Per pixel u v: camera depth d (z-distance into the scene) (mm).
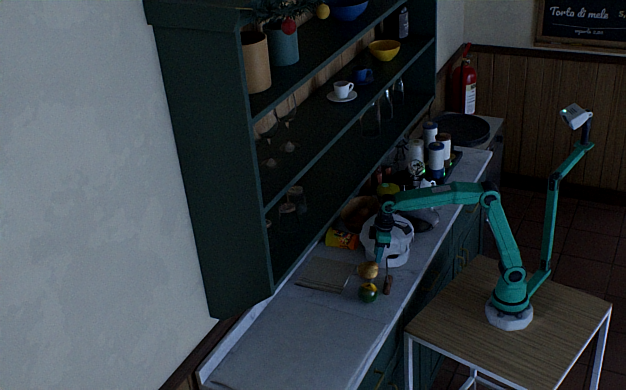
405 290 2735
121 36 1824
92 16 1723
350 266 2884
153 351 2186
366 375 2480
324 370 2399
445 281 3309
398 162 3606
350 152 2989
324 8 1959
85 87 1743
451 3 4321
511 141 4894
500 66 4667
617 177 4674
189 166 2124
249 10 1790
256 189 2043
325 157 2969
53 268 1751
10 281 1638
